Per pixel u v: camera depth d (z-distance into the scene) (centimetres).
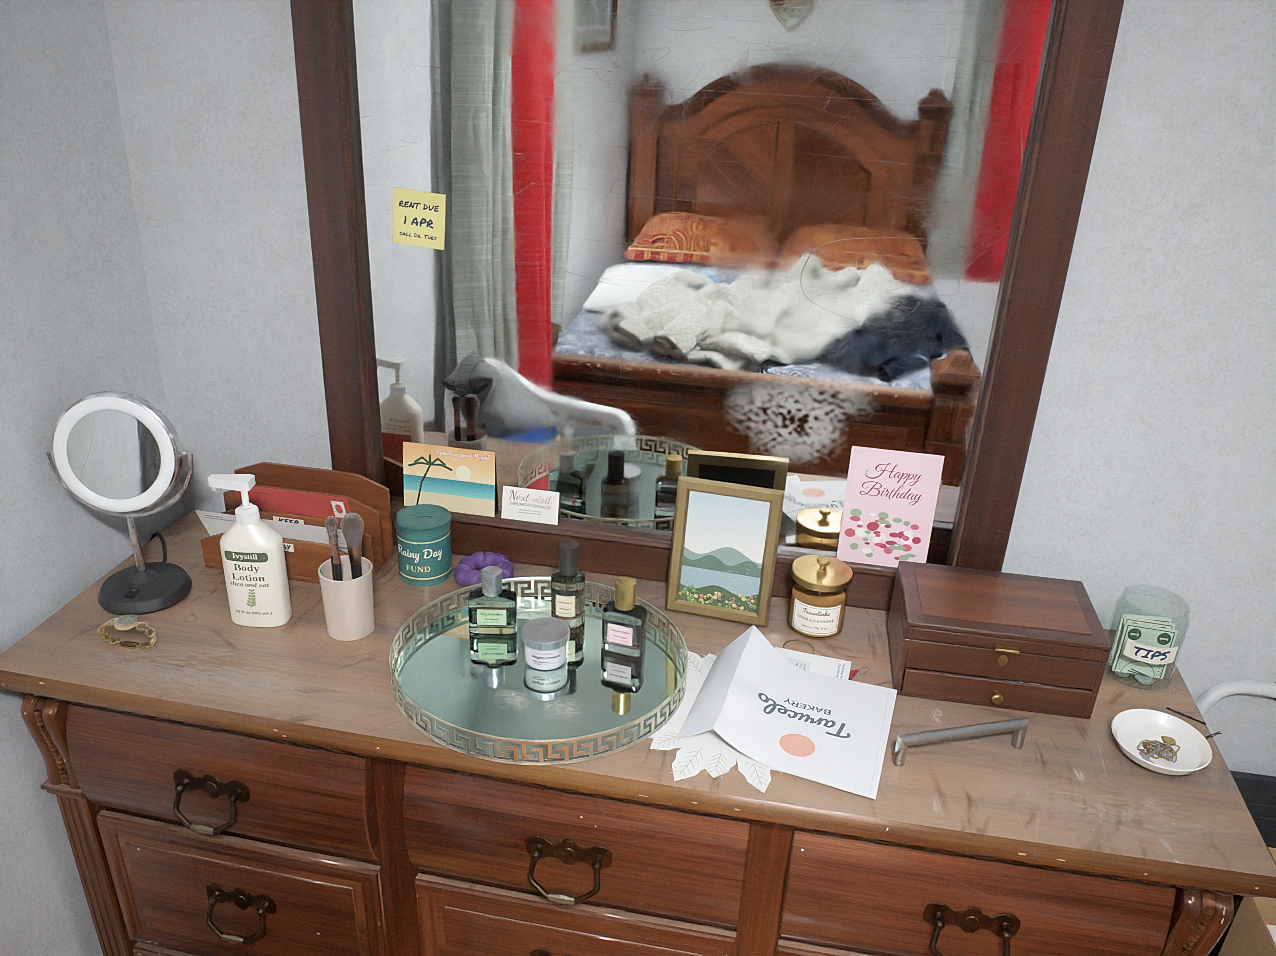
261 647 131.8
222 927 142.2
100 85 137.9
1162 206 122.2
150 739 127.7
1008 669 123.8
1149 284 126.3
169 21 135.8
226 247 148.3
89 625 134.5
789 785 112.2
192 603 140.6
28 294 129.7
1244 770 152.6
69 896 150.5
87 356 142.2
